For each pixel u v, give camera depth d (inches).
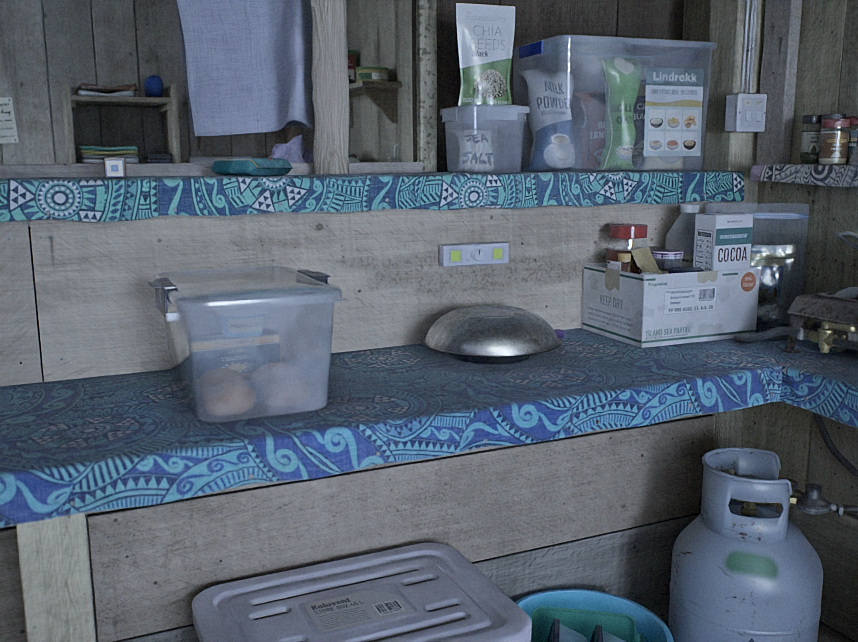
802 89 79.16
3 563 61.17
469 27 73.73
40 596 44.85
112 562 64.36
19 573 61.74
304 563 70.99
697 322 71.82
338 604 63.66
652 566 87.31
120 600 65.11
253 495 68.12
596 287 75.52
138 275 61.64
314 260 66.92
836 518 78.47
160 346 63.13
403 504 73.95
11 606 61.90
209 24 73.94
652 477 85.25
